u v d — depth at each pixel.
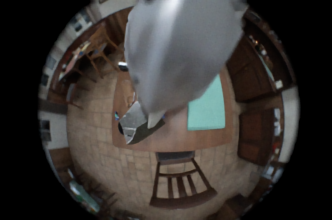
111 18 0.578
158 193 0.900
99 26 0.601
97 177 0.844
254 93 0.715
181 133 0.392
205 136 0.392
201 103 0.414
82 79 1.222
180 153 0.627
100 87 1.192
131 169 0.980
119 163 0.985
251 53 0.555
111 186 0.842
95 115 1.100
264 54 0.399
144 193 0.883
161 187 0.935
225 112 0.418
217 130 0.399
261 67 0.464
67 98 0.661
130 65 0.054
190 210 0.754
